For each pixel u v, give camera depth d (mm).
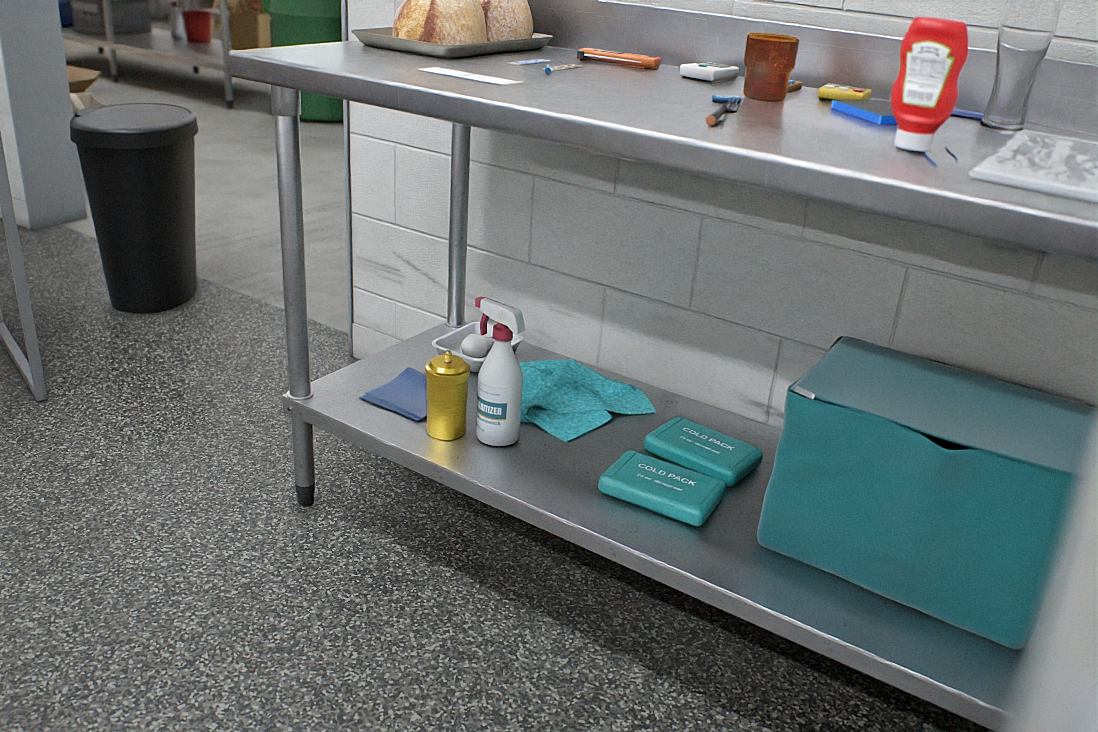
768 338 1860
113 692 1429
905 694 1547
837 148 1142
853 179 1033
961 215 982
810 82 1608
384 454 1699
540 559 1812
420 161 2212
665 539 1474
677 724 1456
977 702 1200
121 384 2329
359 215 2383
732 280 1862
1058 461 1211
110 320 2671
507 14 1744
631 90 1433
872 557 1362
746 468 1640
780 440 1392
